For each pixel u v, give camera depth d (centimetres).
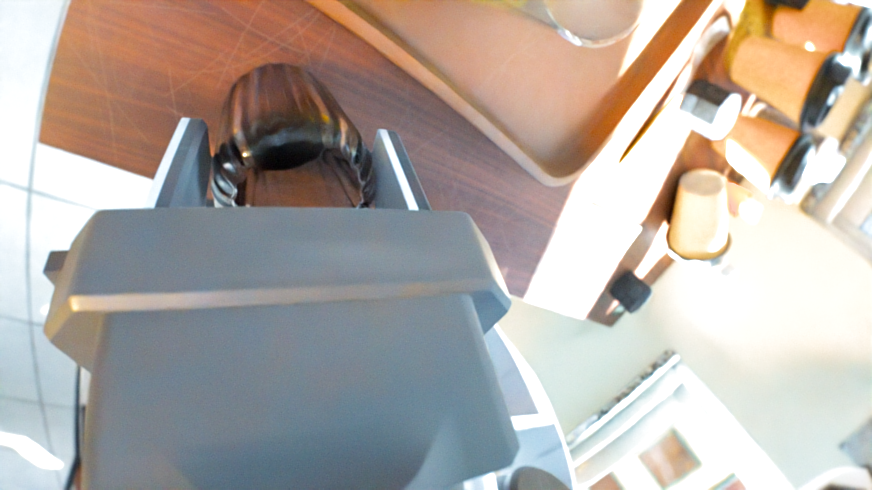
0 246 66.9
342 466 5.3
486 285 8.4
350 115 20.6
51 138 13.6
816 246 43.8
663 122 30.9
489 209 30.6
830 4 22.1
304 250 7.3
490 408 6.8
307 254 7.2
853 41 20.7
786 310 46.0
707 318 56.1
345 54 18.1
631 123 30.8
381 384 6.4
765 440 43.6
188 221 6.7
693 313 58.2
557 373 76.3
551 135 27.5
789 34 27.7
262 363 5.9
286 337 6.4
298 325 6.6
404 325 7.3
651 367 58.9
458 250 8.6
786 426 41.7
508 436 6.6
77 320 5.4
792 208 47.7
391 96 20.8
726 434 53.7
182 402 5.1
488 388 7.0
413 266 7.9
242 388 5.6
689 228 40.8
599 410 64.1
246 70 16.6
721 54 29.4
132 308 5.6
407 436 6.0
